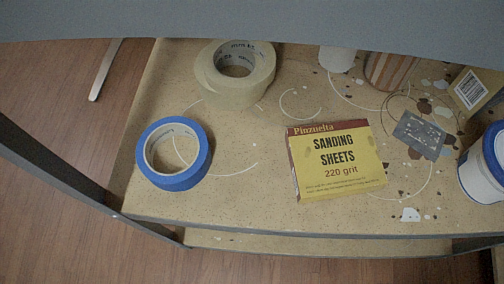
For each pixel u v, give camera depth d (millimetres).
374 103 482
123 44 1215
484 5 63
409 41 79
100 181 919
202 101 478
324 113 471
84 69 1149
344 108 476
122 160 427
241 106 463
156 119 461
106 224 853
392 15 72
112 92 1091
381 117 470
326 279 795
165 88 490
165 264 806
